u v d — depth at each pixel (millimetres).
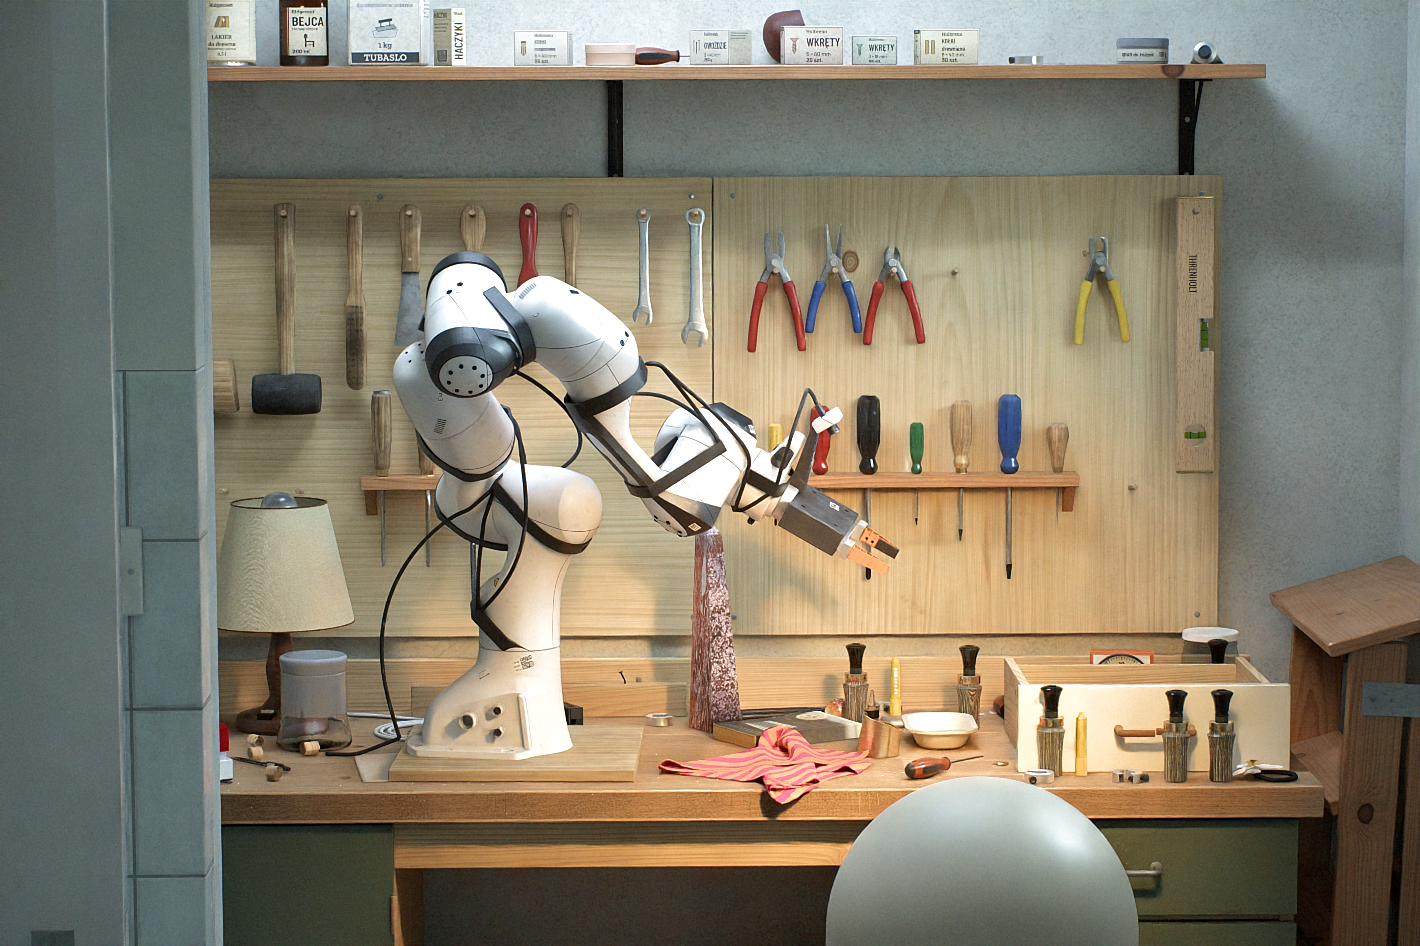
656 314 5222
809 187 5206
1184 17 5212
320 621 5056
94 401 3007
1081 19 5210
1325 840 5246
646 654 5301
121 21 3167
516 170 5220
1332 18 5216
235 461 5235
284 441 5233
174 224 3187
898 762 4877
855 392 5239
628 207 5204
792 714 5123
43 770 3039
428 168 5217
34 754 3037
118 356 3199
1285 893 4743
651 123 5215
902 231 5215
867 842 4090
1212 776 4736
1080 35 5212
